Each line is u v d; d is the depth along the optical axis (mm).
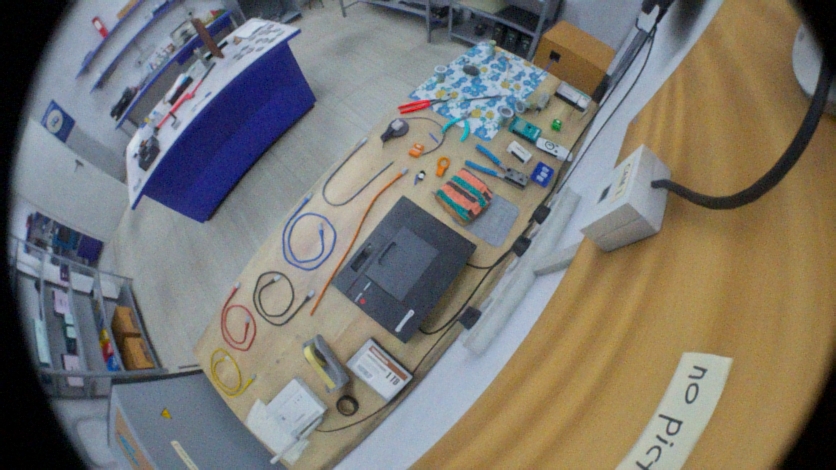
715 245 62
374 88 1917
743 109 56
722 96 78
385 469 230
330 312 606
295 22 2507
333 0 2692
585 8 1348
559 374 120
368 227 682
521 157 730
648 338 76
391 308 563
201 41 1587
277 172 1660
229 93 1121
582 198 397
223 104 1130
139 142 903
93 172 943
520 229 679
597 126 673
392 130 760
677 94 154
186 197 1218
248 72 1143
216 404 488
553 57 924
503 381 175
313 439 478
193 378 490
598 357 100
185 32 1343
